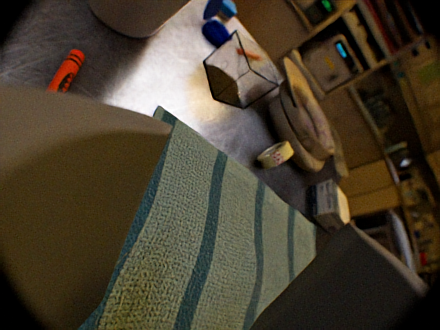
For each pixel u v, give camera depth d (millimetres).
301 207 405
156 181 206
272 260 282
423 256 1994
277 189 368
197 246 212
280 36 2010
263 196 322
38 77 165
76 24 208
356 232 55
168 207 205
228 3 464
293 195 400
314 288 56
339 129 2571
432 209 2544
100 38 225
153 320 156
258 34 2048
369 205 2706
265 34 2031
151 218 190
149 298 162
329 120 2521
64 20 199
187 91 296
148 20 236
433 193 2649
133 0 206
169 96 268
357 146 2673
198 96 310
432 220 2465
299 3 1816
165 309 167
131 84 233
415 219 2398
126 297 151
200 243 216
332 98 2319
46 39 179
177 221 207
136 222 178
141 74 249
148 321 153
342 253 54
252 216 288
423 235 2439
